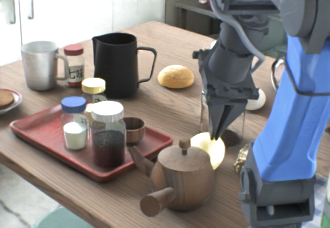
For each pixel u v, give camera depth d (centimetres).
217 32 341.6
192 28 338.2
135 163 87.1
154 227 80.7
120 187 89.5
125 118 101.6
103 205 85.1
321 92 56.2
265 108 115.9
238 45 79.9
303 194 68.6
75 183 90.1
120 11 292.5
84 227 122.3
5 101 110.9
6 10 241.1
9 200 205.8
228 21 77.4
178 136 104.7
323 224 57.7
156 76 129.2
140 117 111.0
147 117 111.1
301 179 68.1
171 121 109.9
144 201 75.4
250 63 83.6
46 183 90.1
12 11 243.4
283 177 65.9
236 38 79.3
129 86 116.9
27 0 247.2
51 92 120.4
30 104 115.1
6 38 245.7
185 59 139.0
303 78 55.0
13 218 196.2
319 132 61.1
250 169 69.5
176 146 86.4
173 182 81.3
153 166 86.6
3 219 195.5
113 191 88.5
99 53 115.0
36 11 252.7
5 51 247.6
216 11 78.0
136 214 83.4
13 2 238.4
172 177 81.4
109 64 114.3
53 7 258.7
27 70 119.2
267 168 65.0
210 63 85.3
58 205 204.2
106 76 115.3
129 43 113.6
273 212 70.7
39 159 96.3
